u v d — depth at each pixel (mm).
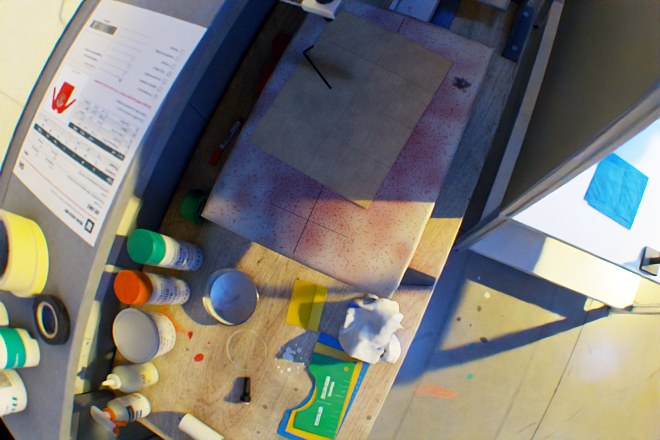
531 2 1126
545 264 1646
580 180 1019
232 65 1081
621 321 1810
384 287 799
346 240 830
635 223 995
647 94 370
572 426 1717
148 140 454
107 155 446
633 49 435
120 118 454
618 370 1762
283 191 851
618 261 978
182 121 966
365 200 840
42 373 392
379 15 924
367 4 930
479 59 899
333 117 874
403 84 885
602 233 993
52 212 434
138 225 938
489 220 1191
